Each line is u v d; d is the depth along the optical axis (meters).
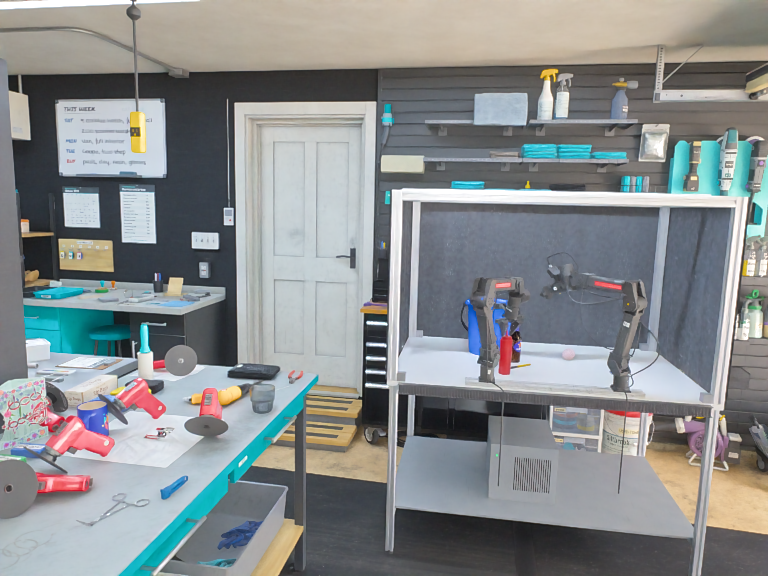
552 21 2.758
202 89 4.030
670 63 3.474
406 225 2.930
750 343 3.609
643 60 3.428
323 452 3.614
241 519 2.428
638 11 2.591
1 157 1.659
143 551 1.147
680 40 3.012
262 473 3.306
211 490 1.436
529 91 3.623
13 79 4.284
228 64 3.780
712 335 2.390
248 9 2.692
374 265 3.927
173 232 4.223
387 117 3.743
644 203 2.178
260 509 2.431
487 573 2.451
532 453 2.585
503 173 3.722
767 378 3.620
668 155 3.530
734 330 2.196
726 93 3.084
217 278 4.211
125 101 4.135
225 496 2.456
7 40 3.329
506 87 3.658
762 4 2.468
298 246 4.229
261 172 4.186
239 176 4.048
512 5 2.554
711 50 3.183
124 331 3.919
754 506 3.075
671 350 2.845
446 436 3.913
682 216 2.788
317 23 2.876
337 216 4.143
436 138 3.768
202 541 2.265
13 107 4.103
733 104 3.427
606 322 3.132
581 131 3.601
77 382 2.114
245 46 3.333
